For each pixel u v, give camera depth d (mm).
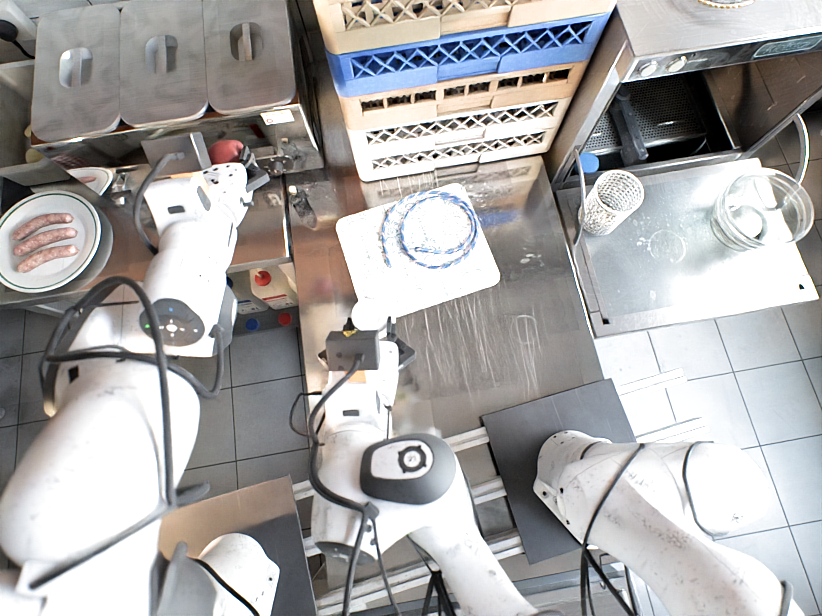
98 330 481
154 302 477
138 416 337
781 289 1085
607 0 707
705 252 1115
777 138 2099
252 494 879
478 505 900
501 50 826
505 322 999
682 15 737
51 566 277
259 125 901
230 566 755
